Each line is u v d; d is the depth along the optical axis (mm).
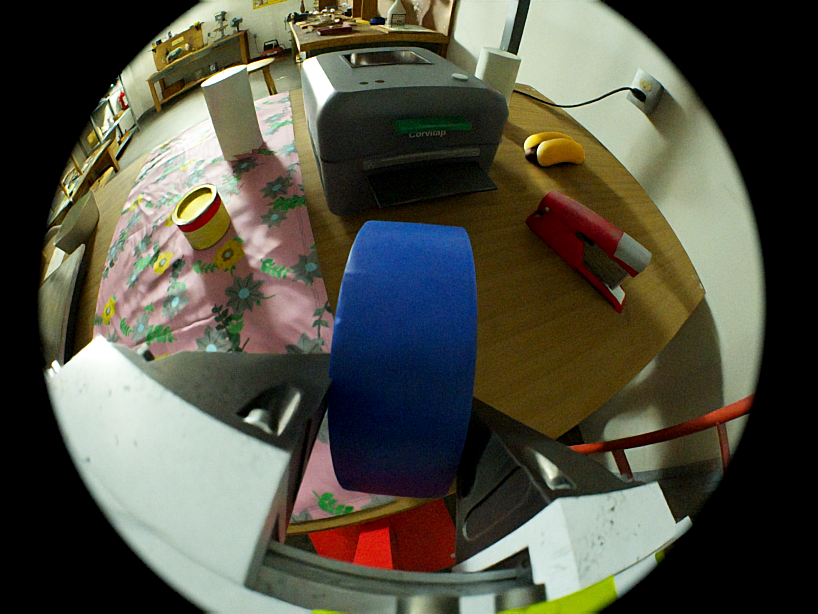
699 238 346
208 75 2762
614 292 283
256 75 2695
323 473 199
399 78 211
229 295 261
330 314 260
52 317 163
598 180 408
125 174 376
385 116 206
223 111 273
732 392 259
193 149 385
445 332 72
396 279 79
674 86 213
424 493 82
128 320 234
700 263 360
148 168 372
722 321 308
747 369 215
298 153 366
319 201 322
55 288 185
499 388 240
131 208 319
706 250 332
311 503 186
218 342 239
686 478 356
